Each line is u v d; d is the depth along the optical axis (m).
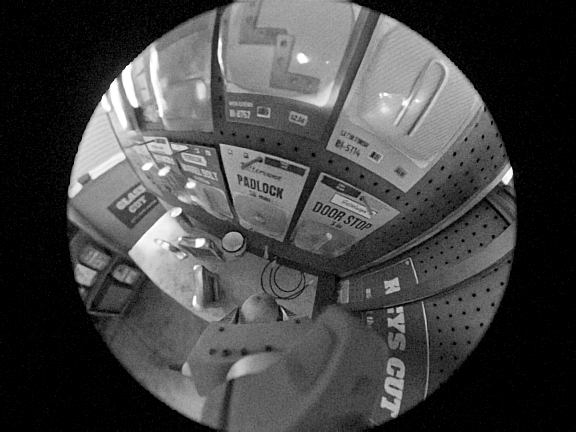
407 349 0.091
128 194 0.486
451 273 0.062
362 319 0.244
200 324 0.647
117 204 0.398
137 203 0.597
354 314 0.288
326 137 0.110
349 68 0.051
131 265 0.570
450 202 0.094
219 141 0.141
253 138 0.131
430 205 0.115
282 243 0.332
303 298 0.363
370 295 0.268
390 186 0.125
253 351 0.056
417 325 0.106
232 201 0.247
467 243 0.078
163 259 0.291
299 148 0.129
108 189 0.294
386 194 0.136
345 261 0.320
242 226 0.325
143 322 0.392
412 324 0.116
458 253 0.091
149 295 0.578
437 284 0.075
